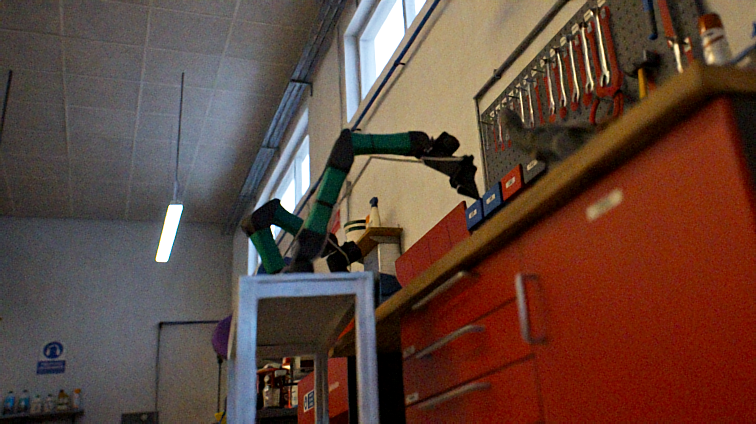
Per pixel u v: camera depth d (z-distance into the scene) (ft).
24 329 28.161
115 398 28.579
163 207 30.676
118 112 23.235
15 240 29.234
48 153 25.109
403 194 13.752
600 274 4.117
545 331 4.588
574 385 4.257
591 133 5.314
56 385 27.891
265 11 19.490
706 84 3.340
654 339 3.667
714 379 3.286
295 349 8.097
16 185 27.035
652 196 3.769
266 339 7.751
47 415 27.036
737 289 3.208
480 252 5.353
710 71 3.389
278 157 24.946
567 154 5.213
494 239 5.104
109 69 21.008
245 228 7.995
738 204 3.243
